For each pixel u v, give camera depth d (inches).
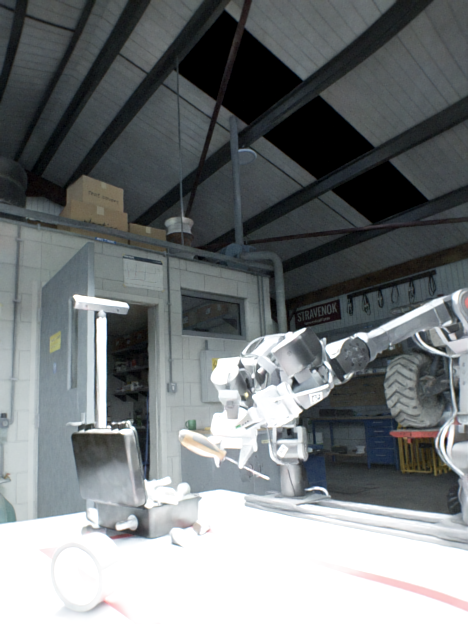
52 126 248.44
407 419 143.17
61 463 107.28
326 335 361.94
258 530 38.08
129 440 35.75
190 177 270.92
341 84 191.06
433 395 143.00
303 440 45.06
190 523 39.91
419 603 21.85
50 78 209.41
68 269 112.67
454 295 31.85
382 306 328.58
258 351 41.26
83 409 96.50
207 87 207.26
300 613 21.52
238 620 21.12
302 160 242.36
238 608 22.52
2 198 138.18
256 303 191.60
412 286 309.32
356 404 334.66
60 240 142.34
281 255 339.38
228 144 239.12
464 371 32.43
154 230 171.86
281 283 196.32
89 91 211.71
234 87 203.80
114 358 292.39
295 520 41.02
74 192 160.19
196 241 341.91
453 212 256.24
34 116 227.27
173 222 183.03
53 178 296.62
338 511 38.92
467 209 251.15
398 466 279.35
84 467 39.65
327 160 238.14
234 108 216.66
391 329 30.33
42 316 131.88
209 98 212.33
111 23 182.23
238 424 29.36
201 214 307.02
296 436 185.92
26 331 131.40
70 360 108.43
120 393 279.97
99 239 149.69
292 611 21.81
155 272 162.30
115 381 298.04
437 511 163.46
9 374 126.59
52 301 123.54
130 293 154.67
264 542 34.41
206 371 164.32
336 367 28.89
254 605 22.80
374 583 24.73
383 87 188.23
